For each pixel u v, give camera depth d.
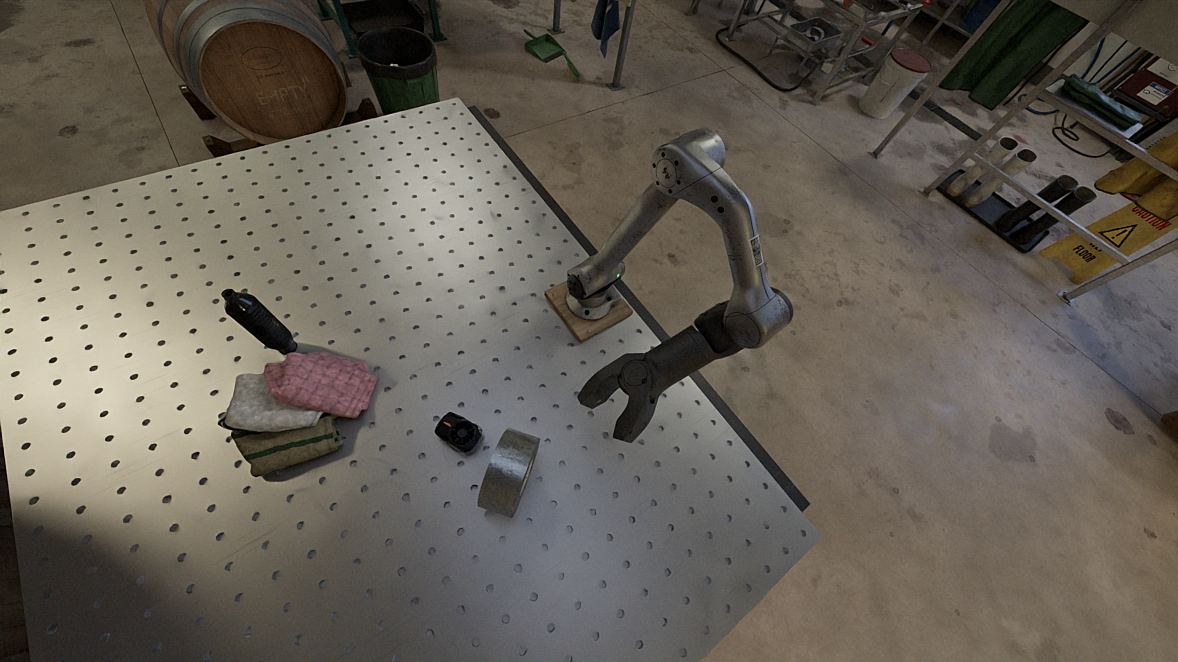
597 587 0.680
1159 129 3.190
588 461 0.775
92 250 0.847
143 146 2.150
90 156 2.075
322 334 0.826
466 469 0.740
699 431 0.833
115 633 0.576
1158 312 2.581
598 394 0.645
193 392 0.742
